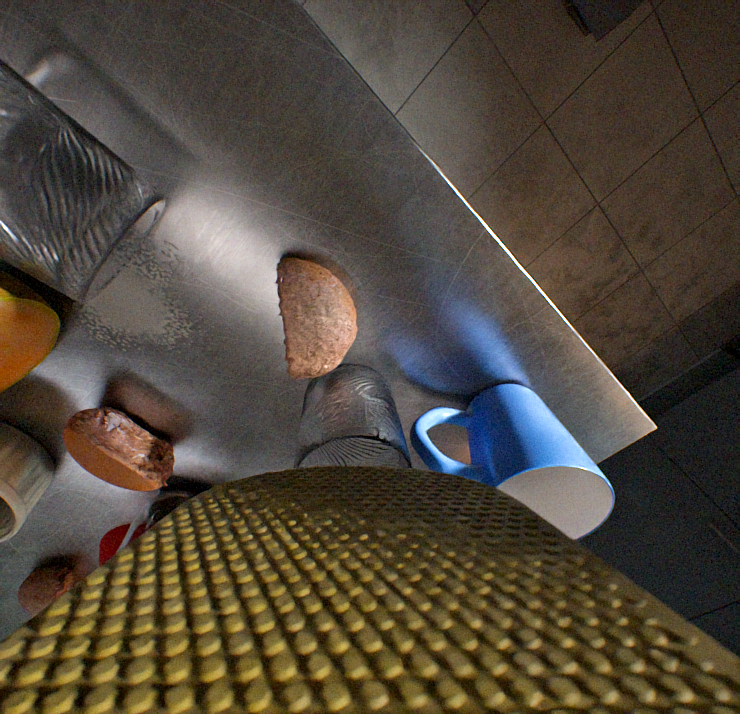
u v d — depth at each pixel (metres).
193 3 0.195
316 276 0.255
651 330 1.383
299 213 0.253
